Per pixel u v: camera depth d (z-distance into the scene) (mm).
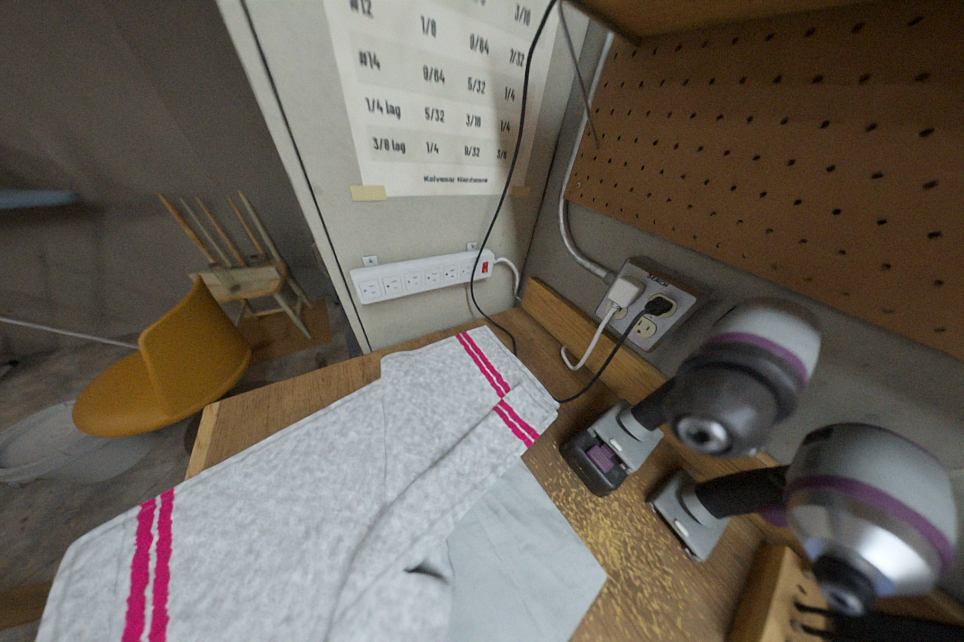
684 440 117
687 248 270
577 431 343
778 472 192
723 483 236
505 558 227
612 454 272
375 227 311
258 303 1681
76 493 805
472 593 206
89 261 1103
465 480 260
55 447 725
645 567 233
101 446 782
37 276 1039
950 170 125
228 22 157
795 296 207
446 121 270
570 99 331
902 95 130
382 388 341
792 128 168
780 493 183
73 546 191
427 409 332
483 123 292
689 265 273
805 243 180
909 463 134
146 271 1244
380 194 286
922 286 143
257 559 202
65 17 718
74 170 918
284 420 304
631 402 379
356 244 312
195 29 863
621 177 287
